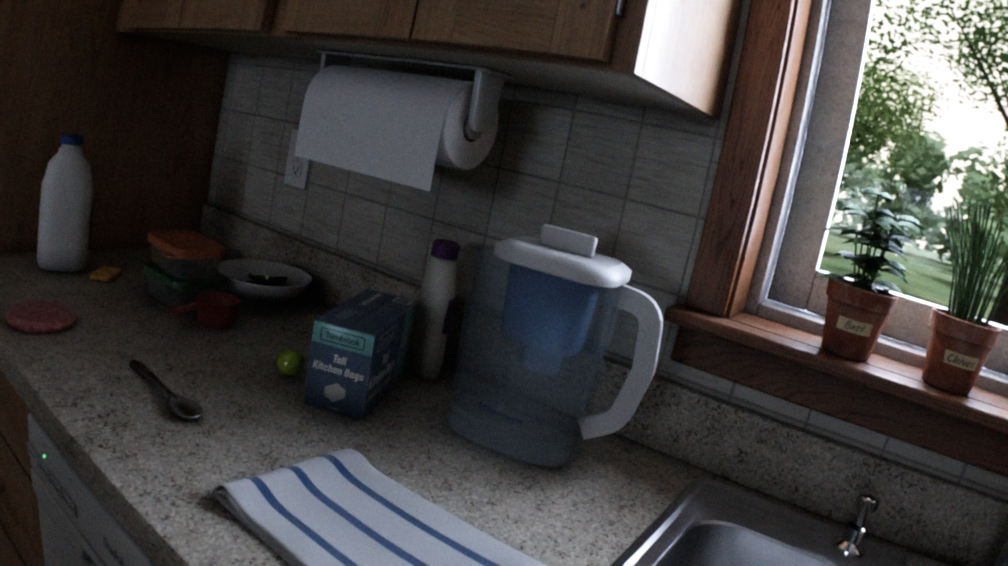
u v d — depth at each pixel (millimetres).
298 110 1298
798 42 819
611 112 928
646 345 762
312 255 1272
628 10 595
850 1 848
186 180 1435
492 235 1052
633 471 830
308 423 783
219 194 1468
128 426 664
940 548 684
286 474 629
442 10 690
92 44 1154
